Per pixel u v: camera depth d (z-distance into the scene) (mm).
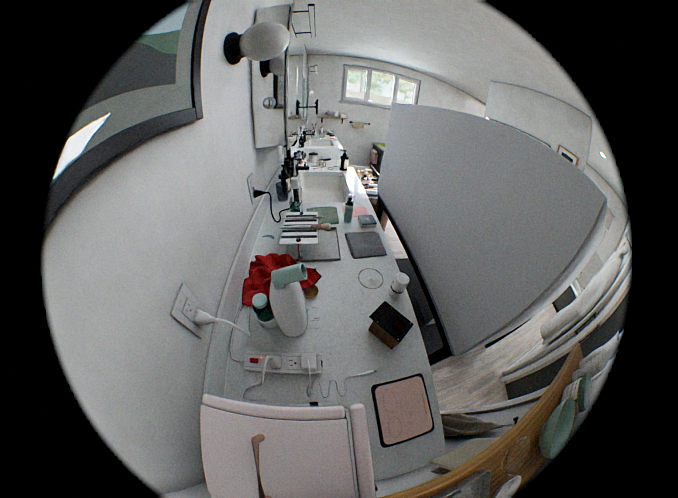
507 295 287
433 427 279
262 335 453
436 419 297
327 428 149
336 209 908
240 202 560
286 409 162
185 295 269
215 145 342
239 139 474
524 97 649
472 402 888
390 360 426
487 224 350
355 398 355
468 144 356
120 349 90
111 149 57
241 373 369
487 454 55
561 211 134
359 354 438
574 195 94
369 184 1767
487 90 1413
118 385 59
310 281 574
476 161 346
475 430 247
